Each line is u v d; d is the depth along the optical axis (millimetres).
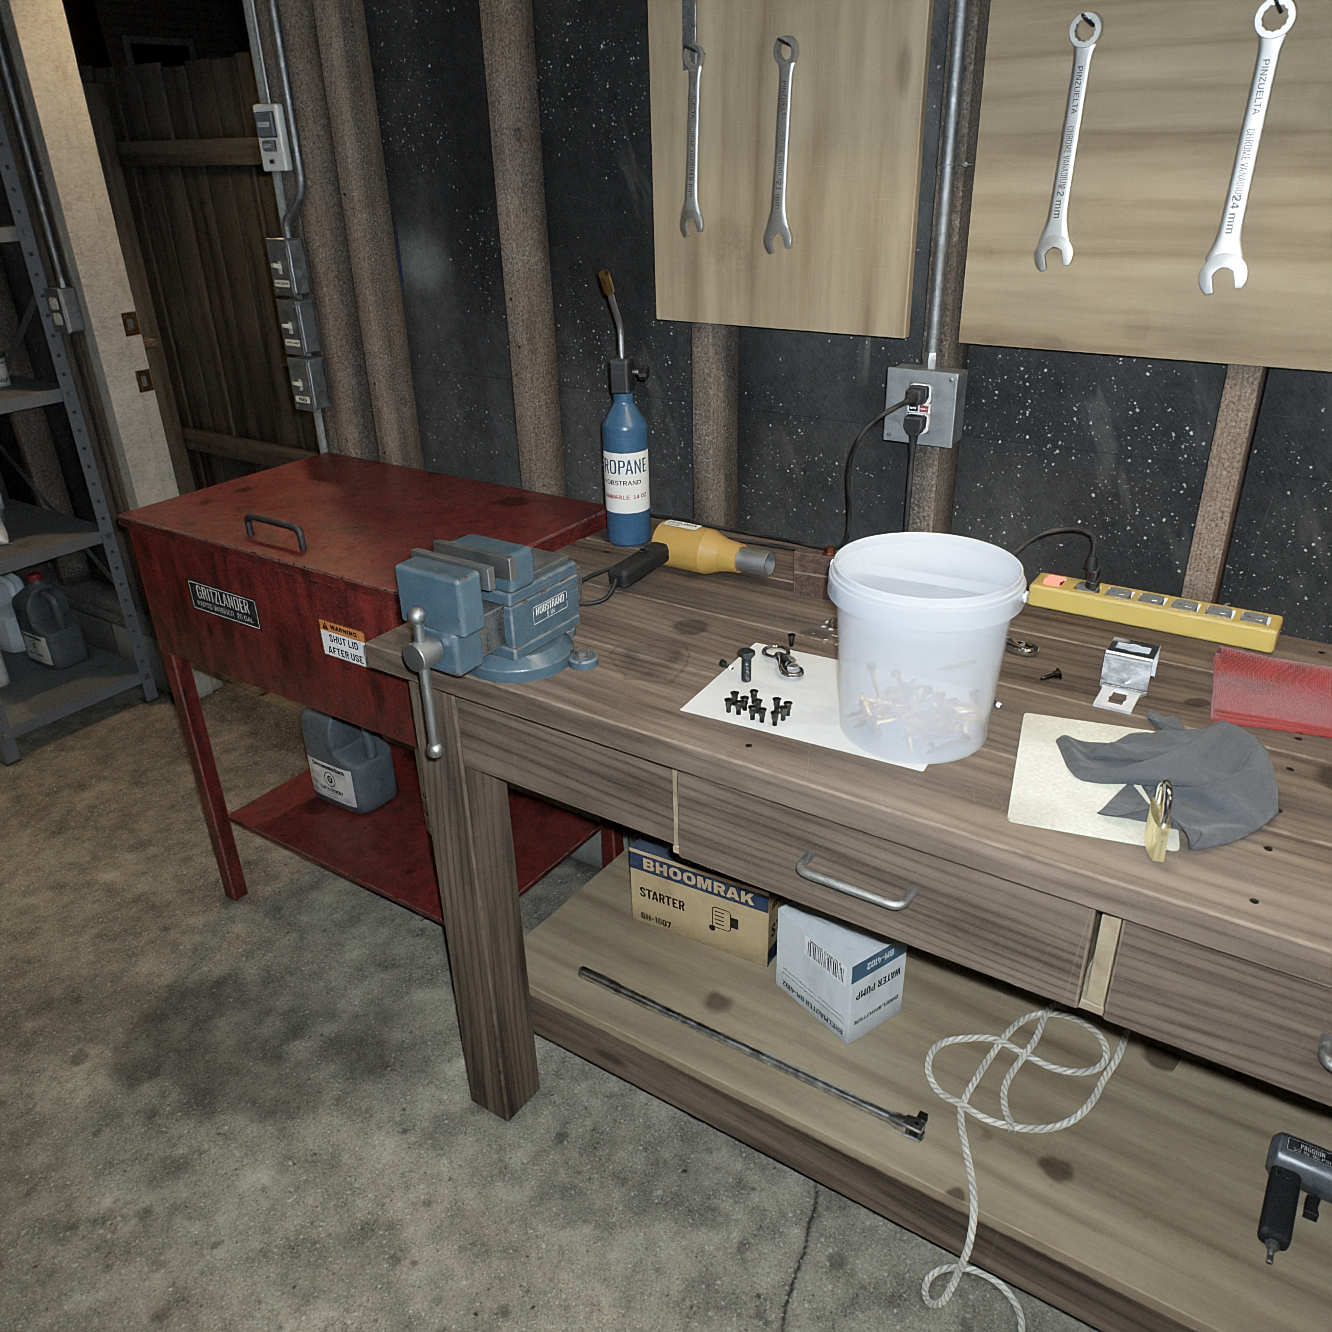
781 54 1474
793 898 1224
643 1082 1714
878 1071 1609
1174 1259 1332
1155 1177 1436
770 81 1521
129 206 4330
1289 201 1239
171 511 2004
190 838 2612
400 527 1887
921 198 1570
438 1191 1717
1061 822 1042
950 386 1514
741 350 1832
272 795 2387
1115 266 1366
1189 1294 1292
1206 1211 1389
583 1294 1558
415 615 1222
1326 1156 1387
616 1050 1722
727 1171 1736
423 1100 1880
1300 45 1179
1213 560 1452
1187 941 968
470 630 1238
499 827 1618
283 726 3102
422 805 2335
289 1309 1549
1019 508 1665
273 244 2186
